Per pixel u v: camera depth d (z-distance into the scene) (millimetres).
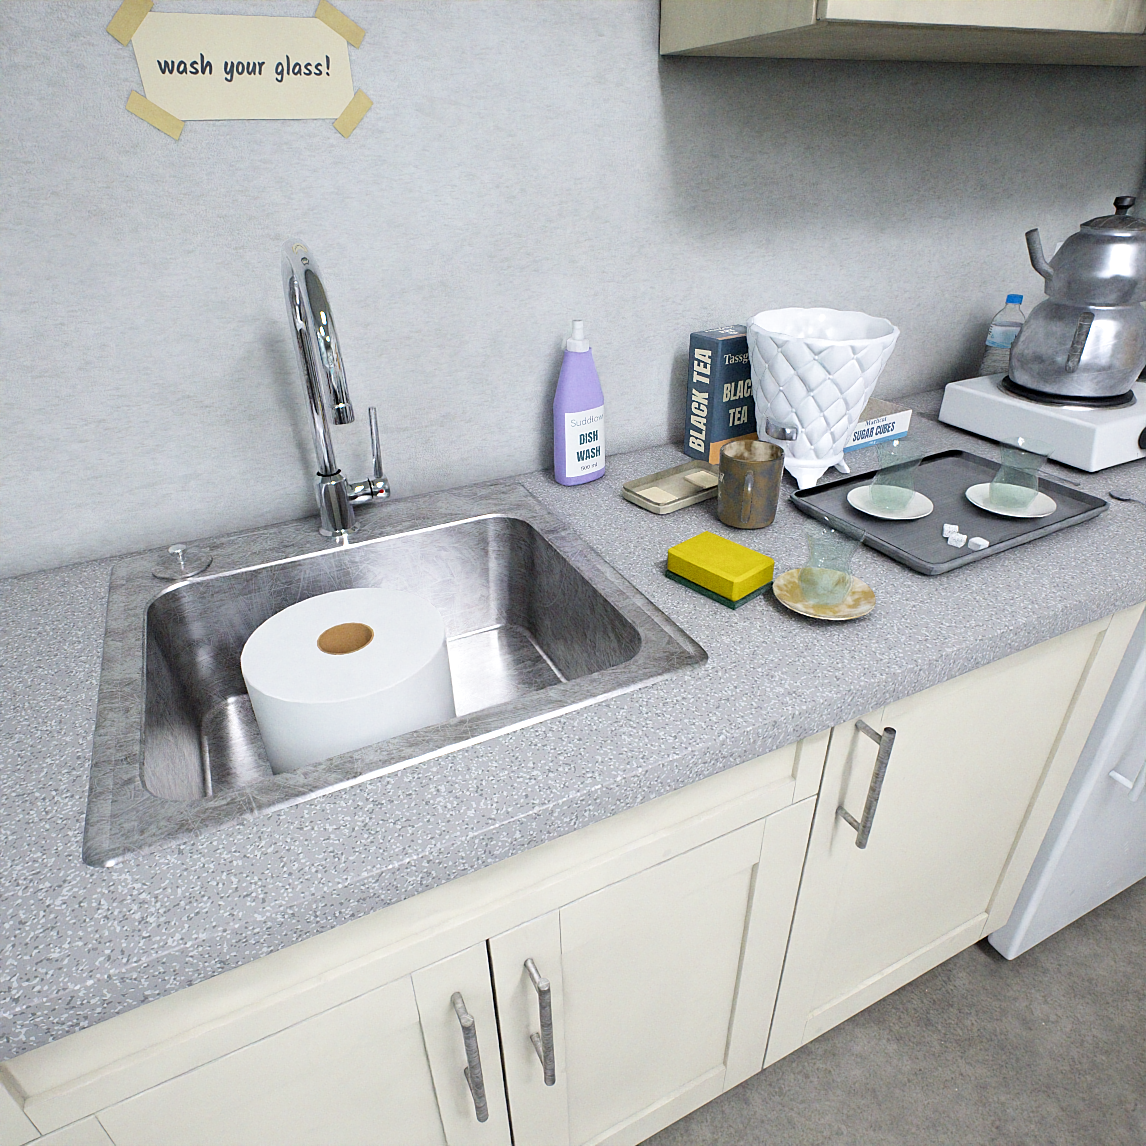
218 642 913
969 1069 1237
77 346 823
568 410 1035
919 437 1235
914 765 900
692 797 727
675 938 834
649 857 727
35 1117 534
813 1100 1202
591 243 1027
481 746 623
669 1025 923
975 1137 1153
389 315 953
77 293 802
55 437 853
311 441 981
